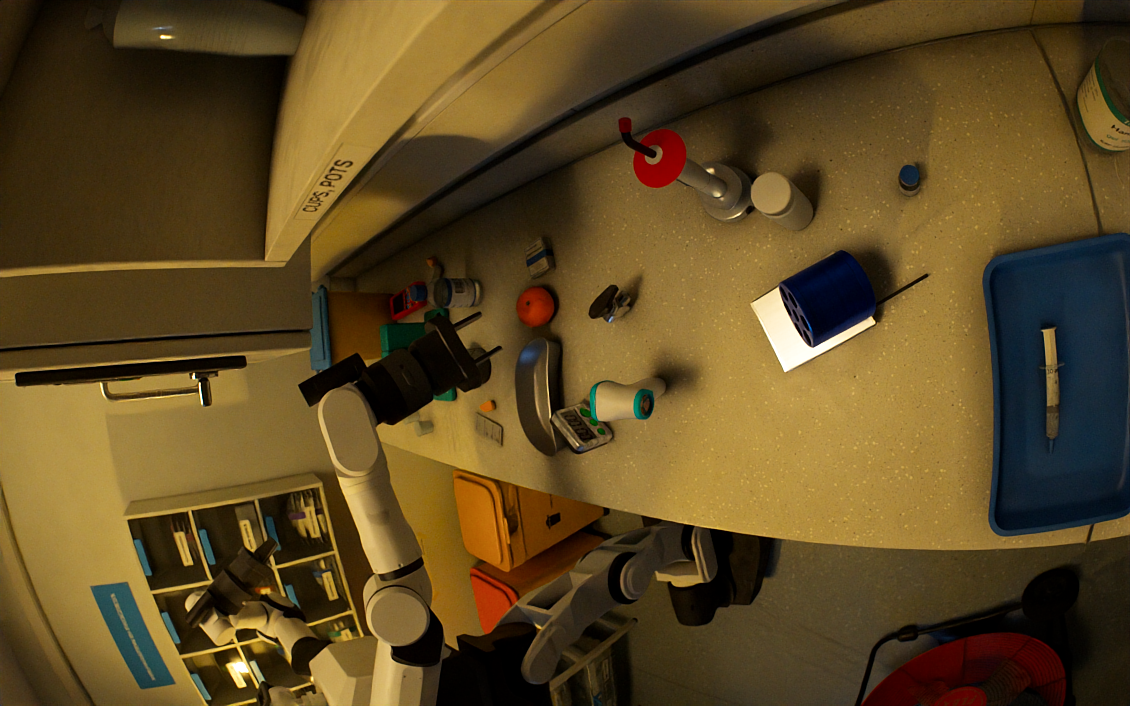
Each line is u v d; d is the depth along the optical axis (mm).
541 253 721
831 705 1079
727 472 528
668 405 587
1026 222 266
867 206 392
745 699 1344
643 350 612
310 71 163
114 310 213
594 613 888
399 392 521
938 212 337
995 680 522
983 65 265
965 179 310
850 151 397
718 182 451
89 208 145
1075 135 201
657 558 1031
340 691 448
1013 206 275
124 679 514
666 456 592
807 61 391
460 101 417
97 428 711
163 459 869
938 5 241
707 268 537
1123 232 175
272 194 223
